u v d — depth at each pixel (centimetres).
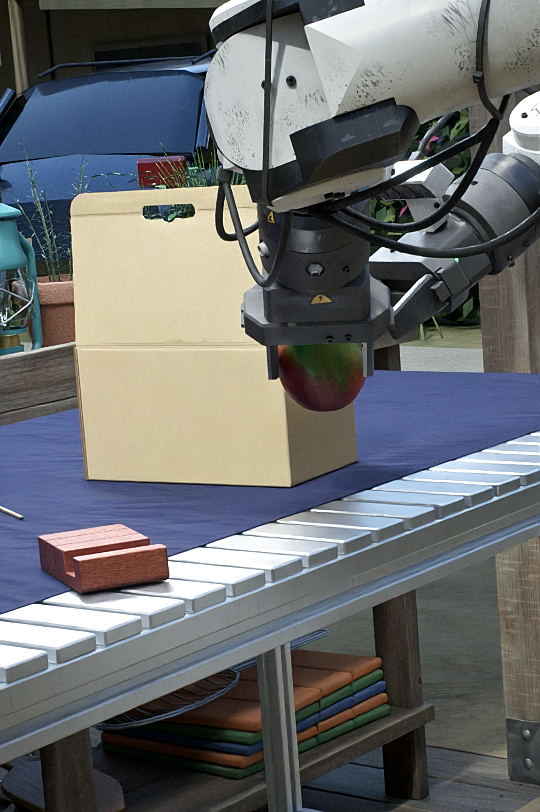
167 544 163.3
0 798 305.1
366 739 324.6
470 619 456.1
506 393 231.2
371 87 119.8
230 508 176.2
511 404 222.8
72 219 192.1
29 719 133.6
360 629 455.1
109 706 139.9
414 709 337.2
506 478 180.9
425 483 181.4
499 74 120.0
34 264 279.8
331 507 173.8
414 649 337.2
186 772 313.8
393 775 342.2
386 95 120.1
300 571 155.6
